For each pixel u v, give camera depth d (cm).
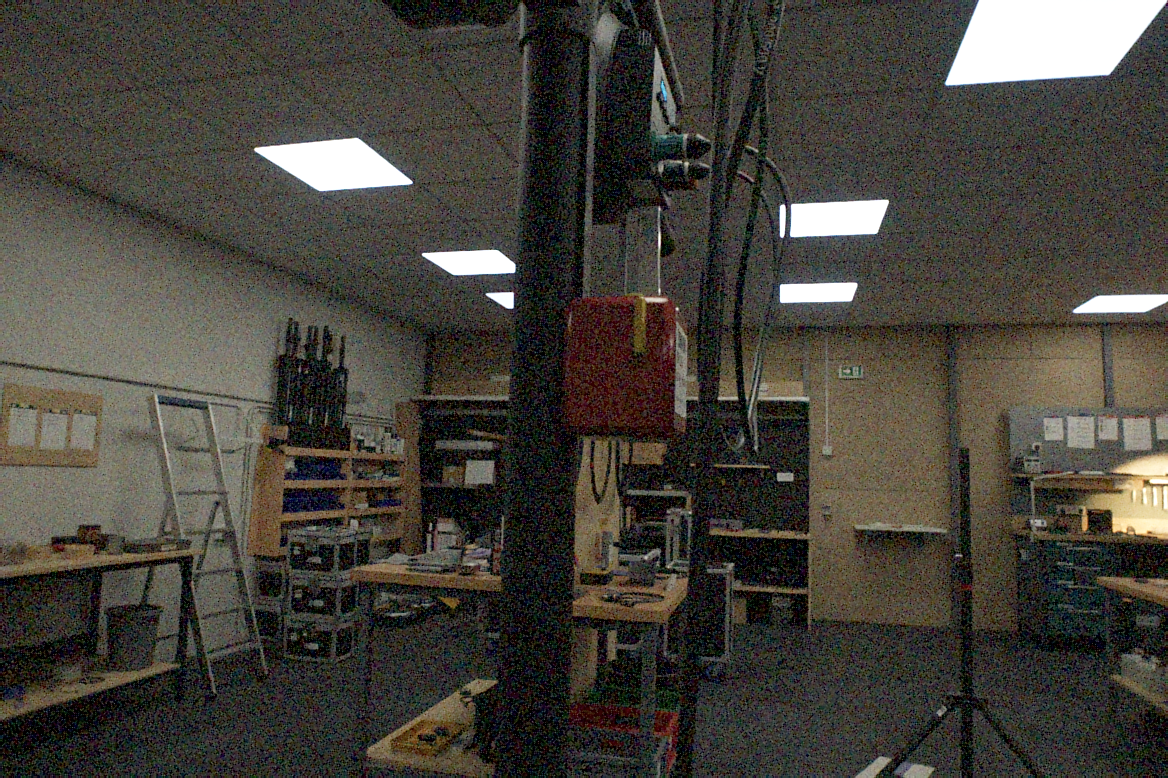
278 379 584.8
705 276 37.0
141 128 342.8
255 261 564.8
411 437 769.1
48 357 401.3
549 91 65.7
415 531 757.8
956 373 709.4
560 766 60.8
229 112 325.6
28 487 390.1
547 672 60.6
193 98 313.4
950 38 253.8
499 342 824.6
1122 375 674.6
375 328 734.6
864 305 649.2
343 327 680.6
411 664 504.6
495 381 791.6
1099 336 682.8
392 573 279.3
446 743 293.1
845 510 719.9
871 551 710.2
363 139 349.7
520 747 59.8
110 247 439.5
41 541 397.0
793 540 720.9
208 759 327.1
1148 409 658.4
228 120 333.4
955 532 688.9
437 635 596.4
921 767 342.3
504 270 574.2
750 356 757.9
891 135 328.4
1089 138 322.1
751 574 726.8
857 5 237.9
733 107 309.0
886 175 371.9
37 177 393.7
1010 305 630.0
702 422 36.2
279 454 569.1
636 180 85.8
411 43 269.0
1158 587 399.6
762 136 49.6
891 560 705.0
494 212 445.7
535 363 63.1
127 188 420.2
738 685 478.3
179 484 492.6
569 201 65.1
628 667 370.2
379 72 289.7
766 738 380.5
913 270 536.9
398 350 779.2
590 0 67.7
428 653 536.8
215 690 408.3
